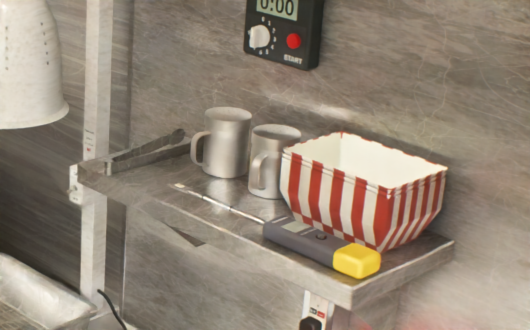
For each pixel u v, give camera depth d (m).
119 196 1.708
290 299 1.796
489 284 1.479
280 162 1.616
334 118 1.636
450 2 1.428
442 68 1.463
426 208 1.467
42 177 2.285
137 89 1.982
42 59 1.773
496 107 1.409
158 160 1.775
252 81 1.753
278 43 1.647
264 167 1.625
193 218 1.583
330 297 1.405
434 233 1.529
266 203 1.626
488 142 1.431
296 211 1.555
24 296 2.134
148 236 2.053
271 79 1.719
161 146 1.832
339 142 1.604
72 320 1.928
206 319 1.975
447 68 1.456
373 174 1.556
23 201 2.363
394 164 1.533
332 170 1.469
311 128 1.676
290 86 1.691
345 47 1.588
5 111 1.776
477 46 1.411
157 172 1.740
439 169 1.479
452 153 1.481
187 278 1.992
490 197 1.448
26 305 2.133
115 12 1.981
